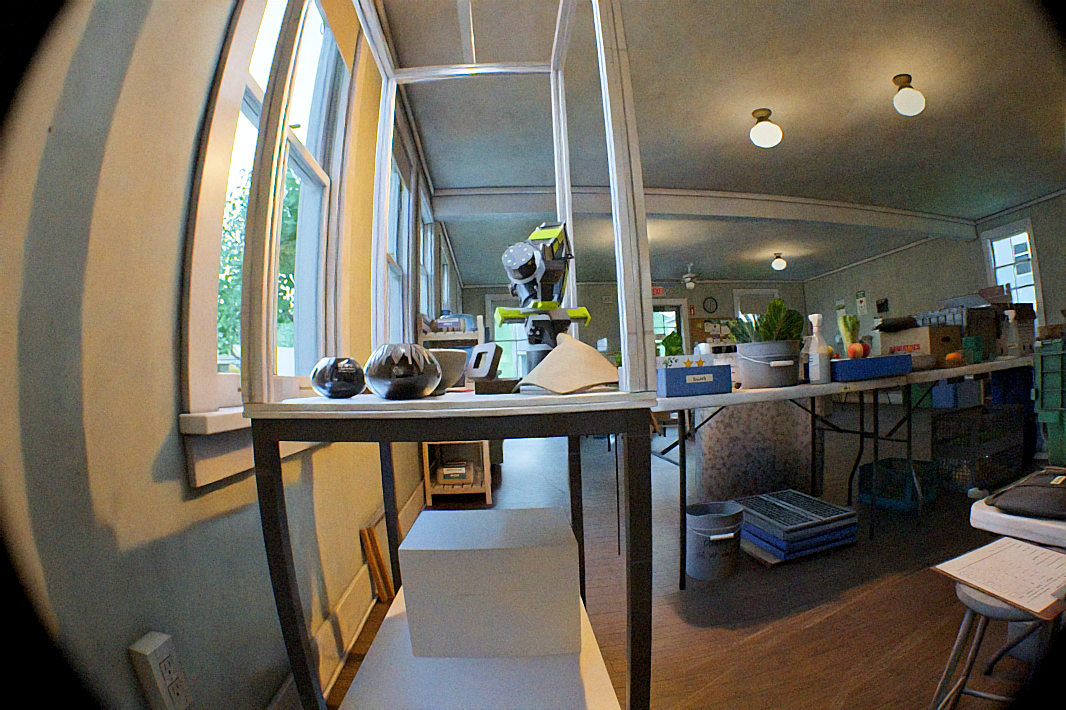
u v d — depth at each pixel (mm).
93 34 378
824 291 9725
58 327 402
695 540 1907
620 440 6567
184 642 559
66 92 360
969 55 2093
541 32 2431
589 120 3499
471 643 981
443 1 2099
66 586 337
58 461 380
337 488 1565
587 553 2337
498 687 855
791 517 2035
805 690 979
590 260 8143
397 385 759
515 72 1608
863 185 4636
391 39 2312
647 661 699
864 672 976
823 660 1100
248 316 688
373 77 2124
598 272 9136
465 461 3751
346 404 693
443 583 990
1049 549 540
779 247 7495
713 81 2926
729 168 4403
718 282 10265
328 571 1350
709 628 1446
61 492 374
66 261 415
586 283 9942
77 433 426
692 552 1919
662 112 3377
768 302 10376
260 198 711
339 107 1732
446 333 3504
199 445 722
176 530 628
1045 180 3670
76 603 345
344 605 1388
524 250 1030
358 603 1540
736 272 9519
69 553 362
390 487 1456
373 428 700
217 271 820
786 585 1677
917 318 2643
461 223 5841
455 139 3682
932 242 6499
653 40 2511
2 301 299
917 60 2316
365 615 1573
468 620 986
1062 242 3923
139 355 588
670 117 3451
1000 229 5012
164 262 660
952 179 4162
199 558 680
